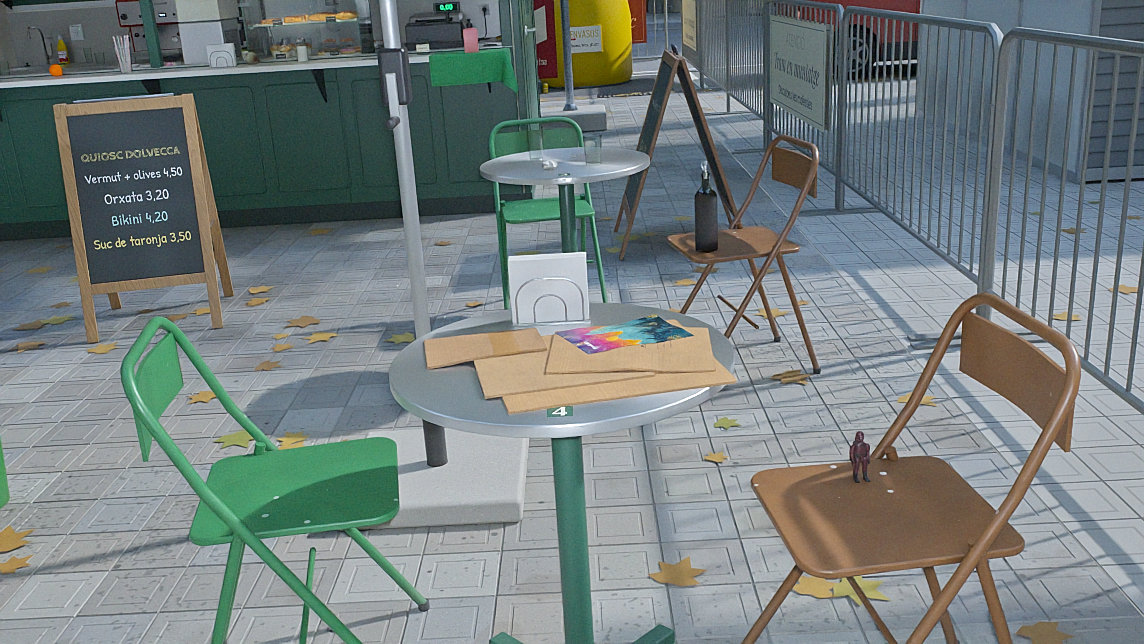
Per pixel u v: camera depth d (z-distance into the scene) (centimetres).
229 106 621.2
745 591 240.3
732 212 517.1
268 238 610.2
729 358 176.3
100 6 843.3
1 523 293.7
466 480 286.3
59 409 373.4
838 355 378.1
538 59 945.9
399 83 260.1
